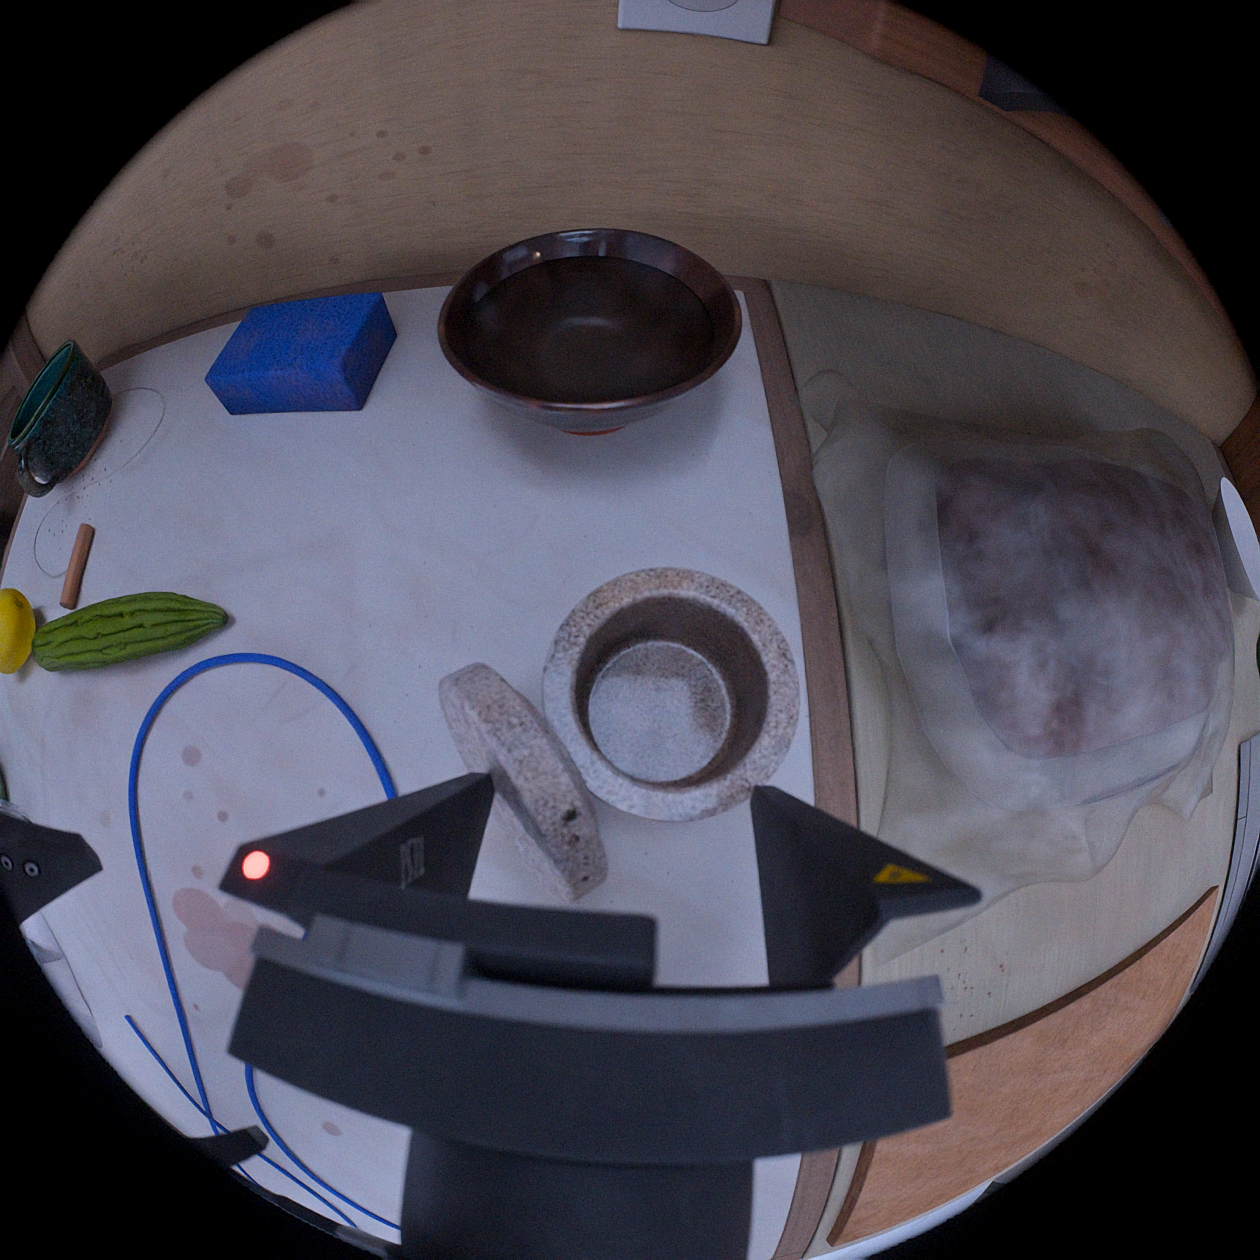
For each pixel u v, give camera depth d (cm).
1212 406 32.2
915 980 5.6
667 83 20.4
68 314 23.5
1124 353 32.8
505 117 22.4
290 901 6.5
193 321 32.7
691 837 21.8
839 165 24.8
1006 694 19.7
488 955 6.0
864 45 9.0
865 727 23.7
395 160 24.2
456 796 13.3
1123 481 19.0
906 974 19.7
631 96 21.4
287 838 8.0
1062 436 31.7
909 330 33.8
